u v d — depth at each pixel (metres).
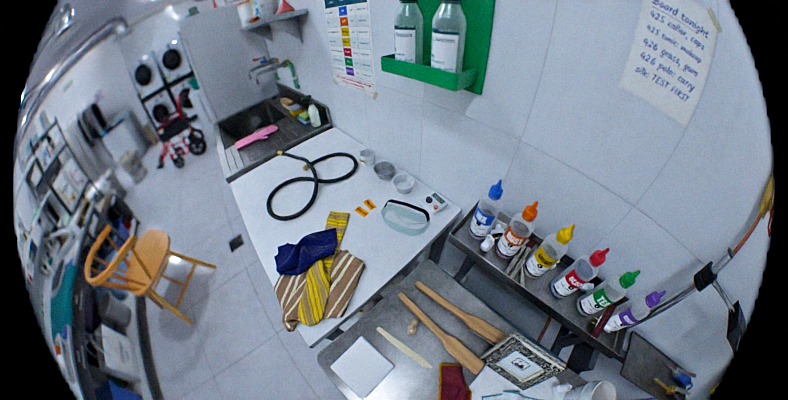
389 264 0.588
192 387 0.720
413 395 0.323
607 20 0.193
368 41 0.630
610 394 0.177
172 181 2.272
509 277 0.425
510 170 0.508
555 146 0.388
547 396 0.272
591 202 0.369
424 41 0.484
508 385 0.312
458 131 0.574
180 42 2.752
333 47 0.784
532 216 0.384
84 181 0.870
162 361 0.768
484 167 0.569
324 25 0.747
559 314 0.347
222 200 1.981
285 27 0.841
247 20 1.017
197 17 0.884
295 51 1.062
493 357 0.330
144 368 0.578
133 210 1.858
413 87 0.609
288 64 1.145
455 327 0.423
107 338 0.420
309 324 0.456
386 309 0.463
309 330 0.454
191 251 1.510
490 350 0.340
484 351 0.376
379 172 0.863
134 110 2.691
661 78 0.163
